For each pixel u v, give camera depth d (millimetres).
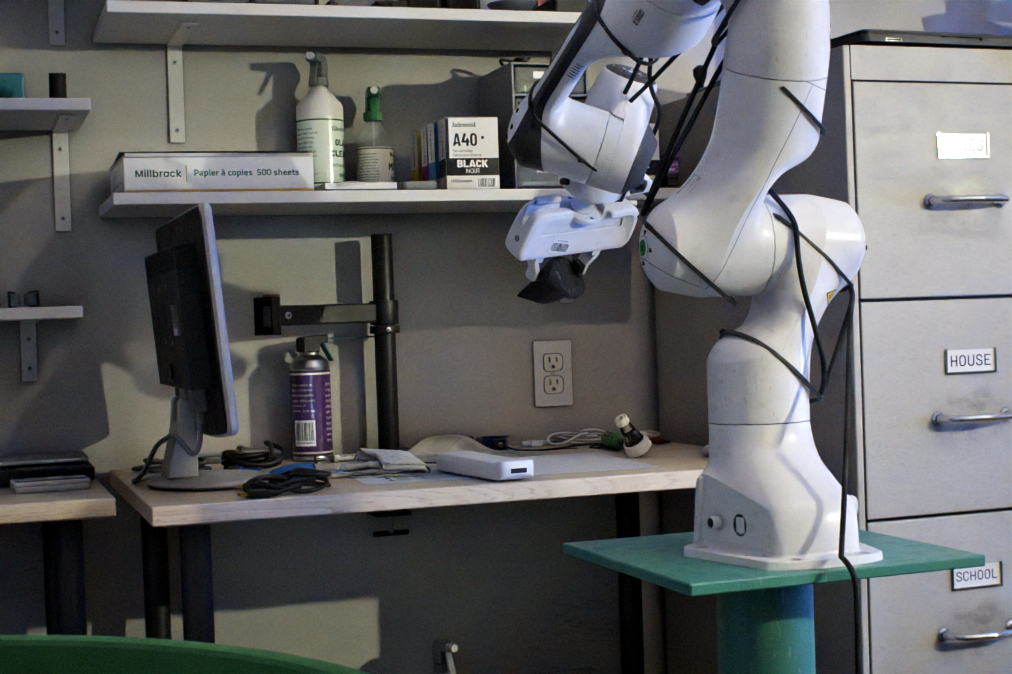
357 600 2716
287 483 2098
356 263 2715
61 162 2557
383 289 2650
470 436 2717
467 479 2212
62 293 2563
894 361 2253
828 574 1608
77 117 2415
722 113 1698
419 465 2281
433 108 2757
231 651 879
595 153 1999
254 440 2660
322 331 2696
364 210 2634
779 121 1664
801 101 1661
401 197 2471
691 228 1697
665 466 2299
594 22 1883
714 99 2609
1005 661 2312
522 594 2809
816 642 2359
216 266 2038
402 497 2100
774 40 1638
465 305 2775
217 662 882
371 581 2723
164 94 2613
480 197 2511
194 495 2123
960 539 2288
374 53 2724
